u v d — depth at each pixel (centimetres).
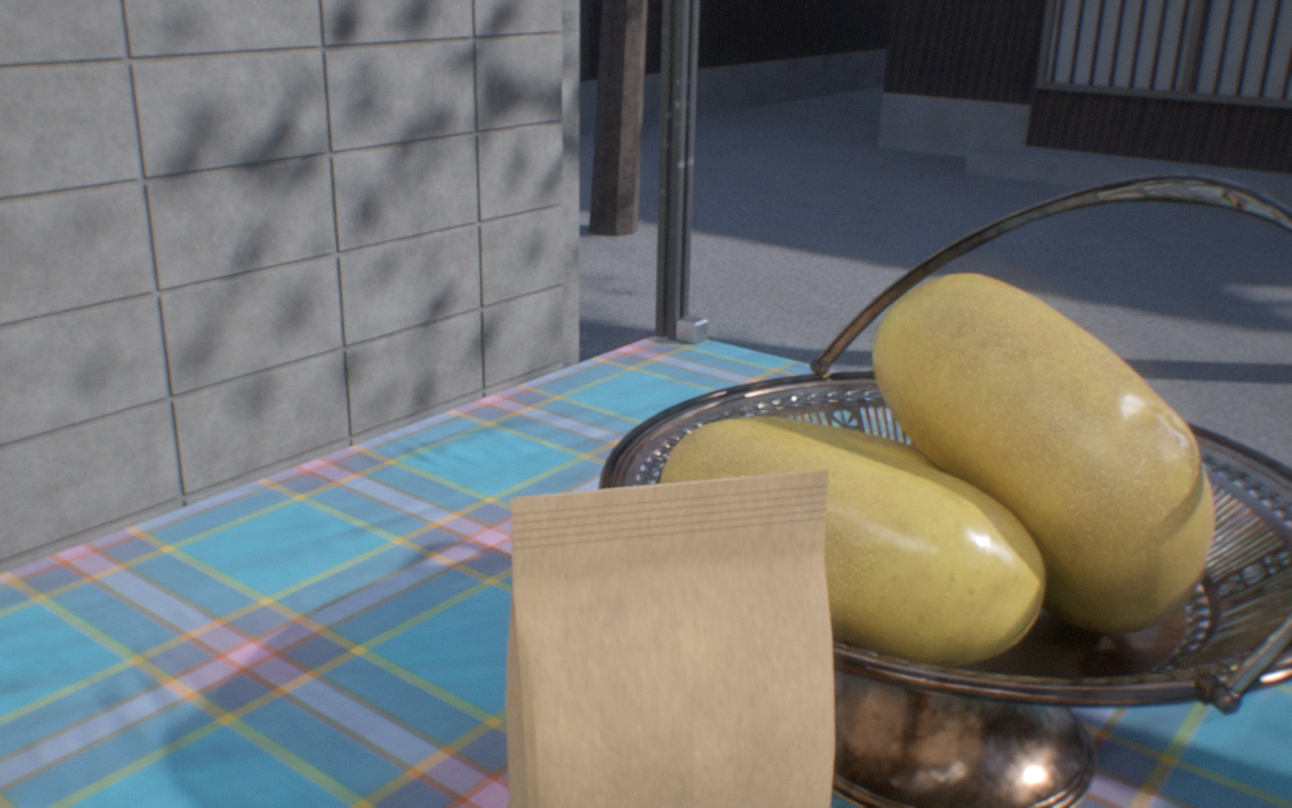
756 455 38.7
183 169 215.3
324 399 252.1
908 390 40.5
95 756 46.6
